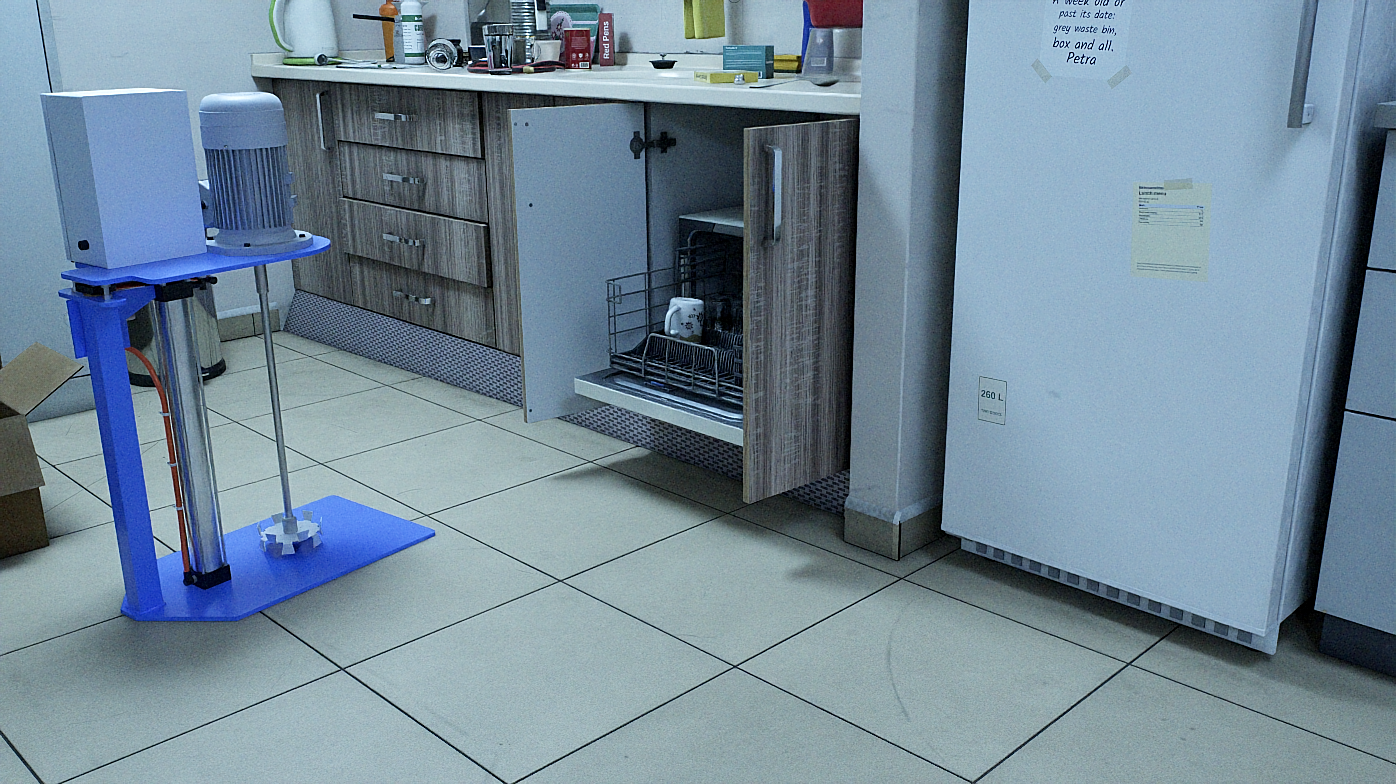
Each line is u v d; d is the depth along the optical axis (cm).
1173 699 192.1
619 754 179.2
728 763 176.8
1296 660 203.2
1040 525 219.5
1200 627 209.2
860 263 232.5
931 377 238.3
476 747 181.2
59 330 328.5
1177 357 194.6
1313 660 203.1
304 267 413.1
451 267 346.5
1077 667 201.7
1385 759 176.5
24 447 242.1
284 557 243.4
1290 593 199.6
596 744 181.7
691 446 292.4
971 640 210.6
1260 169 179.4
